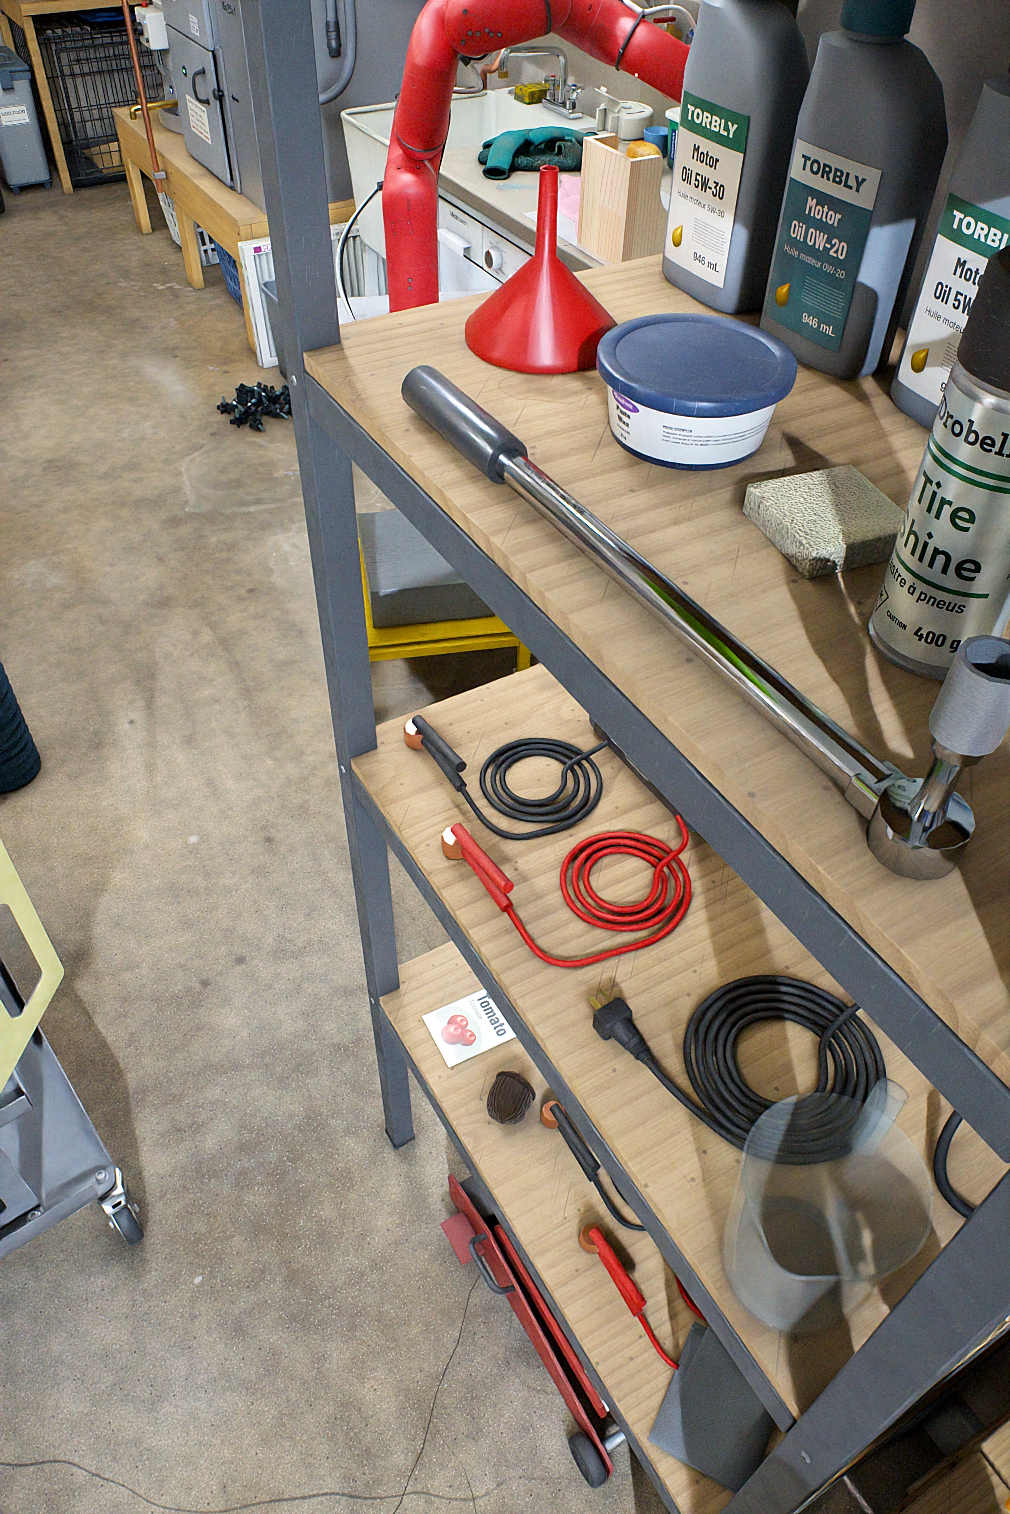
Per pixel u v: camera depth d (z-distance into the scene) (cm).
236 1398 151.5
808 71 77.0
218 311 401.6
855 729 53.8
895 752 52.7
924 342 72.6
